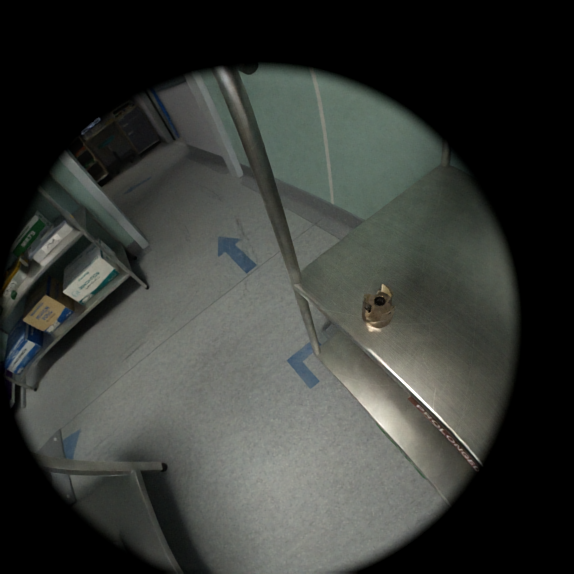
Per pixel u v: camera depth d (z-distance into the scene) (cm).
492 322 30.9
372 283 41.0
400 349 34.3
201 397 104.3
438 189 46.0
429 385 30.6
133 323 144.3
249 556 69.2
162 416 106.2
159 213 205.9
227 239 151.9
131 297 158.1
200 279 142.1
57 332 141.1
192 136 219.5
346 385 73.4
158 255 171.3
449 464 53.8
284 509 73.8
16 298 107.9
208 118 151.5
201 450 92.9
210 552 73.1
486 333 30.6
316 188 121.7
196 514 81.3
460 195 43.4
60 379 145.6
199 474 88.4
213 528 77.2
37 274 108.8
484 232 37.7
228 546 72.7
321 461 77.5
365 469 71.9
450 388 29.4
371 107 63.1
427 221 43.1
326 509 69.9
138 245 178.9
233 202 171.5
